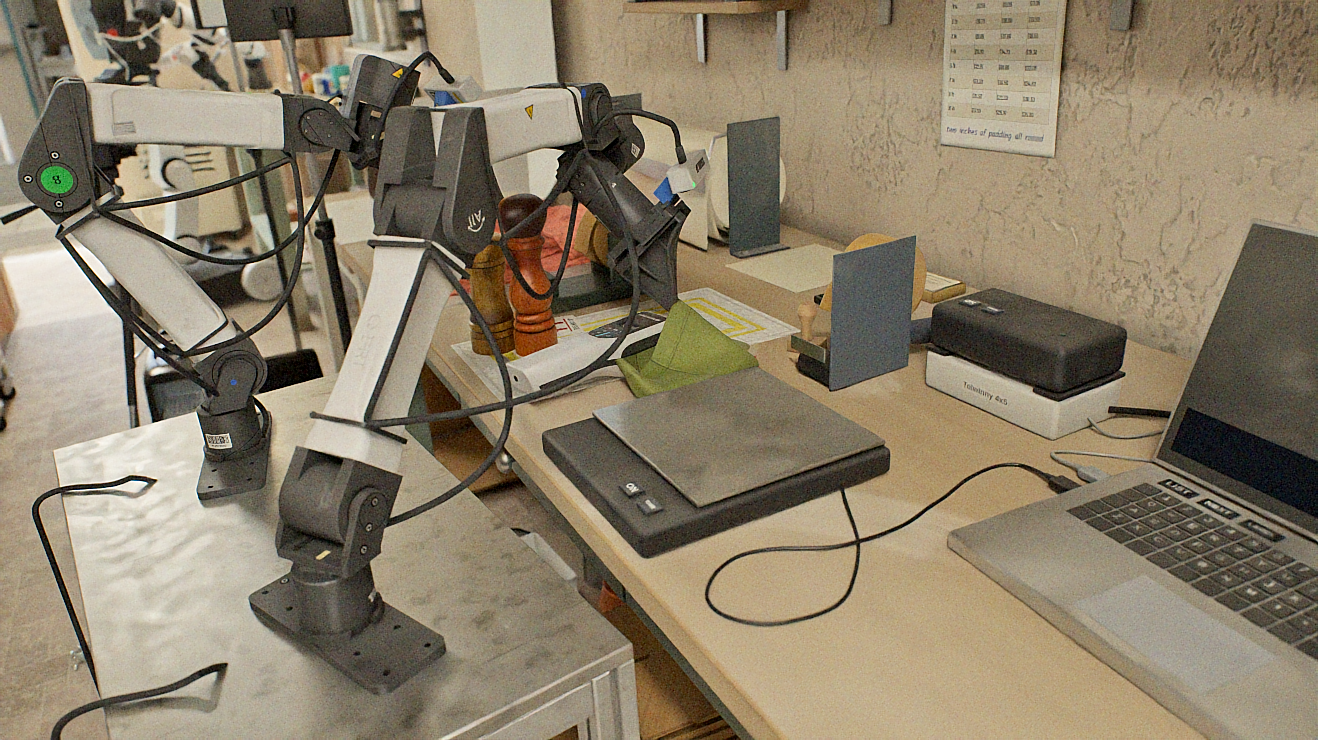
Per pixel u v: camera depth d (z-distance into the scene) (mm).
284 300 938
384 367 739
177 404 2766
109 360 3786
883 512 795
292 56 1810
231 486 1011
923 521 779
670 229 1034
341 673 738
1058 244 1205
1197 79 996
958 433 919
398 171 805
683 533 750
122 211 936
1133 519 735
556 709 726
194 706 713
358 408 752
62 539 2527
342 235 2457
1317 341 704
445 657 749
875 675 614
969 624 656
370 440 745
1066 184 1173
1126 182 1098
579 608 797
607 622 778
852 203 1554
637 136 1081
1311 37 891
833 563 731
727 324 1231
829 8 1492
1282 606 628
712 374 1038
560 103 928
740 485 776
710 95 1870
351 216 2660
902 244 1005
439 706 698
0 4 8446
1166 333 1098
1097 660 616
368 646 751
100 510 999
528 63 2577
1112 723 565
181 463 1090
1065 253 1198
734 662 633
